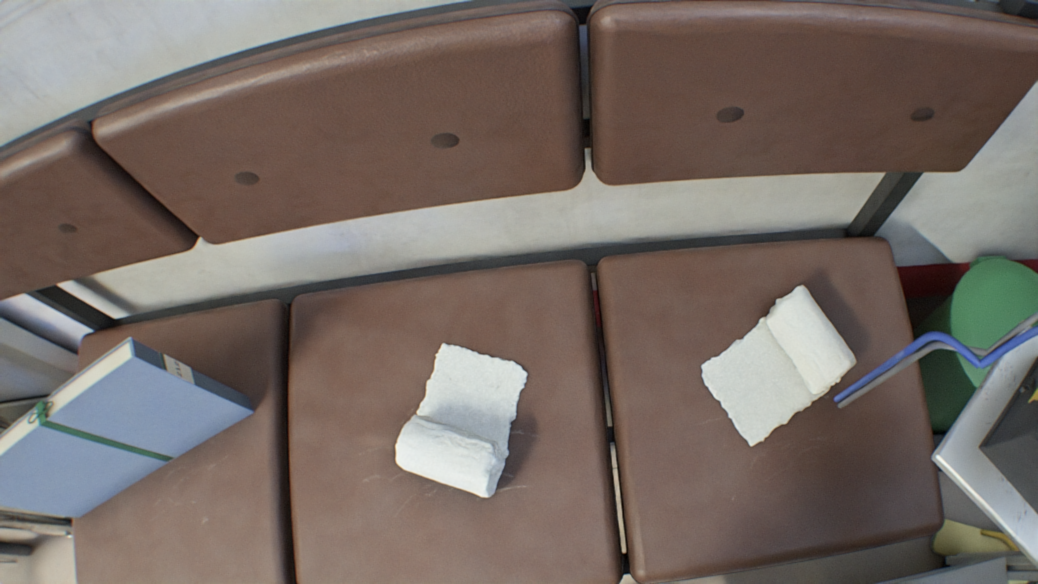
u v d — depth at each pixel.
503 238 0.829
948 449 0.419
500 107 0.444
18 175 0.367
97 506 0.689
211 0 0.369
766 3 0.378
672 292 0.762
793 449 0.717
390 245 0.804
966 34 0.386
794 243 0.782
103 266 0.544
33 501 0.573
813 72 0.431
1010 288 0.887
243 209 0.511
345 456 0.713
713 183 0.749
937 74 0.430
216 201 0.489
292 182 0.488
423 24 0.371
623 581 1.101
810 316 0.696
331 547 0.687
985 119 0.488
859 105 0.472
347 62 0.373
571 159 0.525
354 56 0.372
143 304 0.836
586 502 0.703
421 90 0.411
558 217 0.793
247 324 0.753
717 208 0.811
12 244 0.453
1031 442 0.360
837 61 0.419
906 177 0.662
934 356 0.969
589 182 0.721
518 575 0.683
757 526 0.696
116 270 0.719
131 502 0.693
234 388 0.732
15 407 1.048
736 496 0.705
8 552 0.860
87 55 0.370
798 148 0.533
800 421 0.725
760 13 0.379
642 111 0.468
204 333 0.750
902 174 0.659
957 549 1.093
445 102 0.428
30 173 0.371
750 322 0.754
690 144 0.517
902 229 0.912
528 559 0.687
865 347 0.747
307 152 0.454
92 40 0.357
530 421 0.725
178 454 0.705
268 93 0.379
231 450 0.713
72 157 0.374
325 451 0.714
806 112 0.481
